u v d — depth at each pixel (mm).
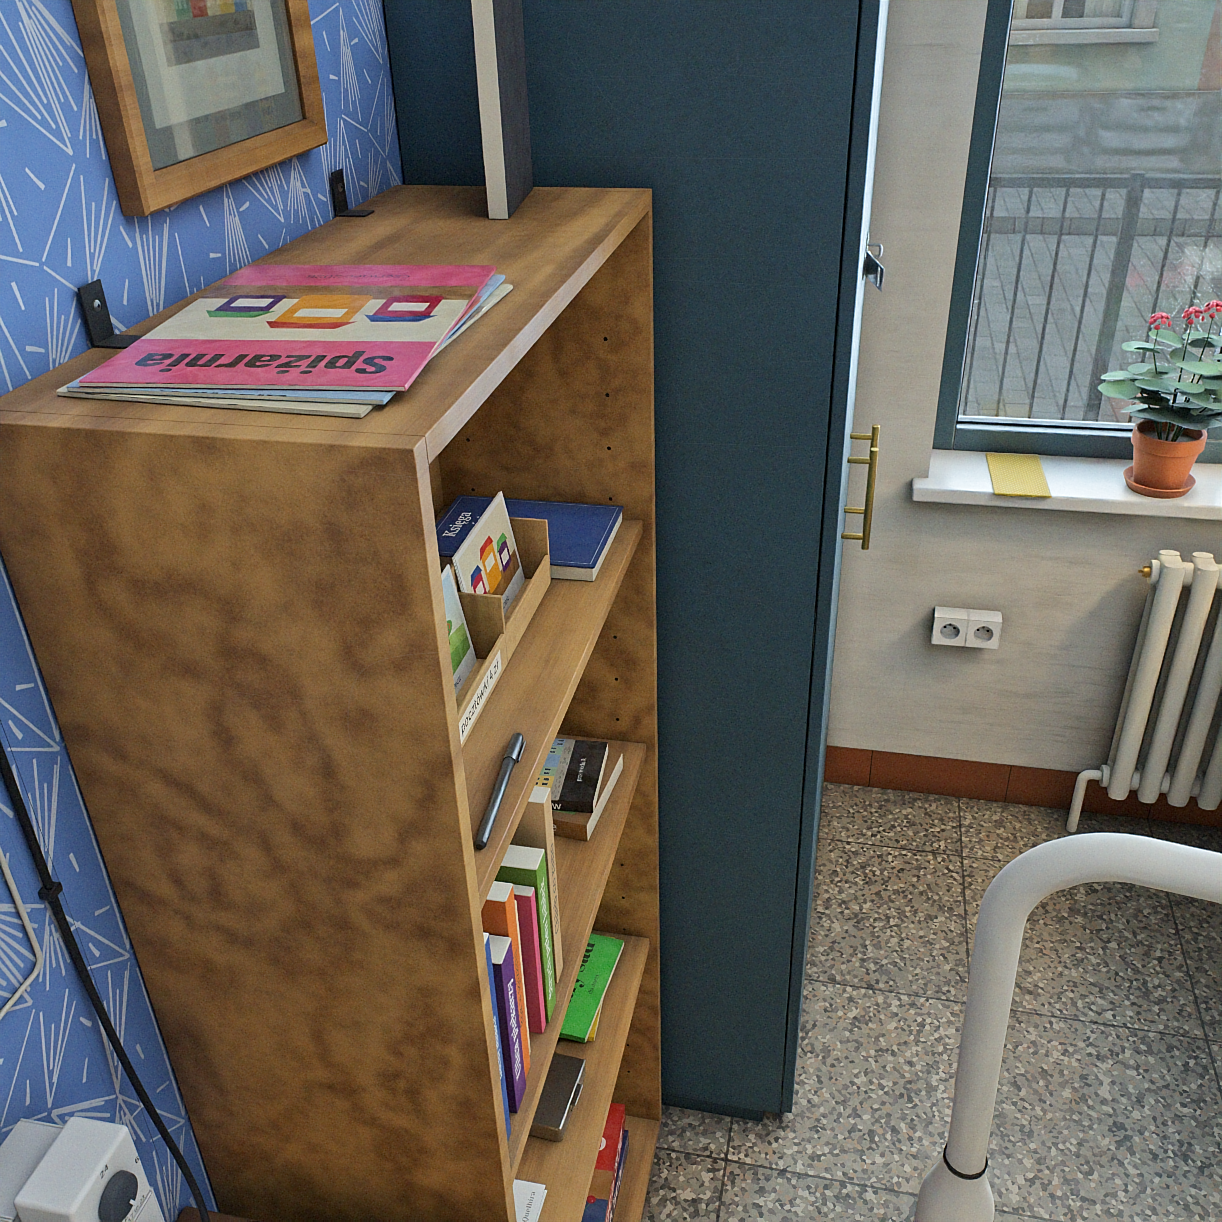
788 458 1341
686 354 1304
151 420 666
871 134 1254
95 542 700
